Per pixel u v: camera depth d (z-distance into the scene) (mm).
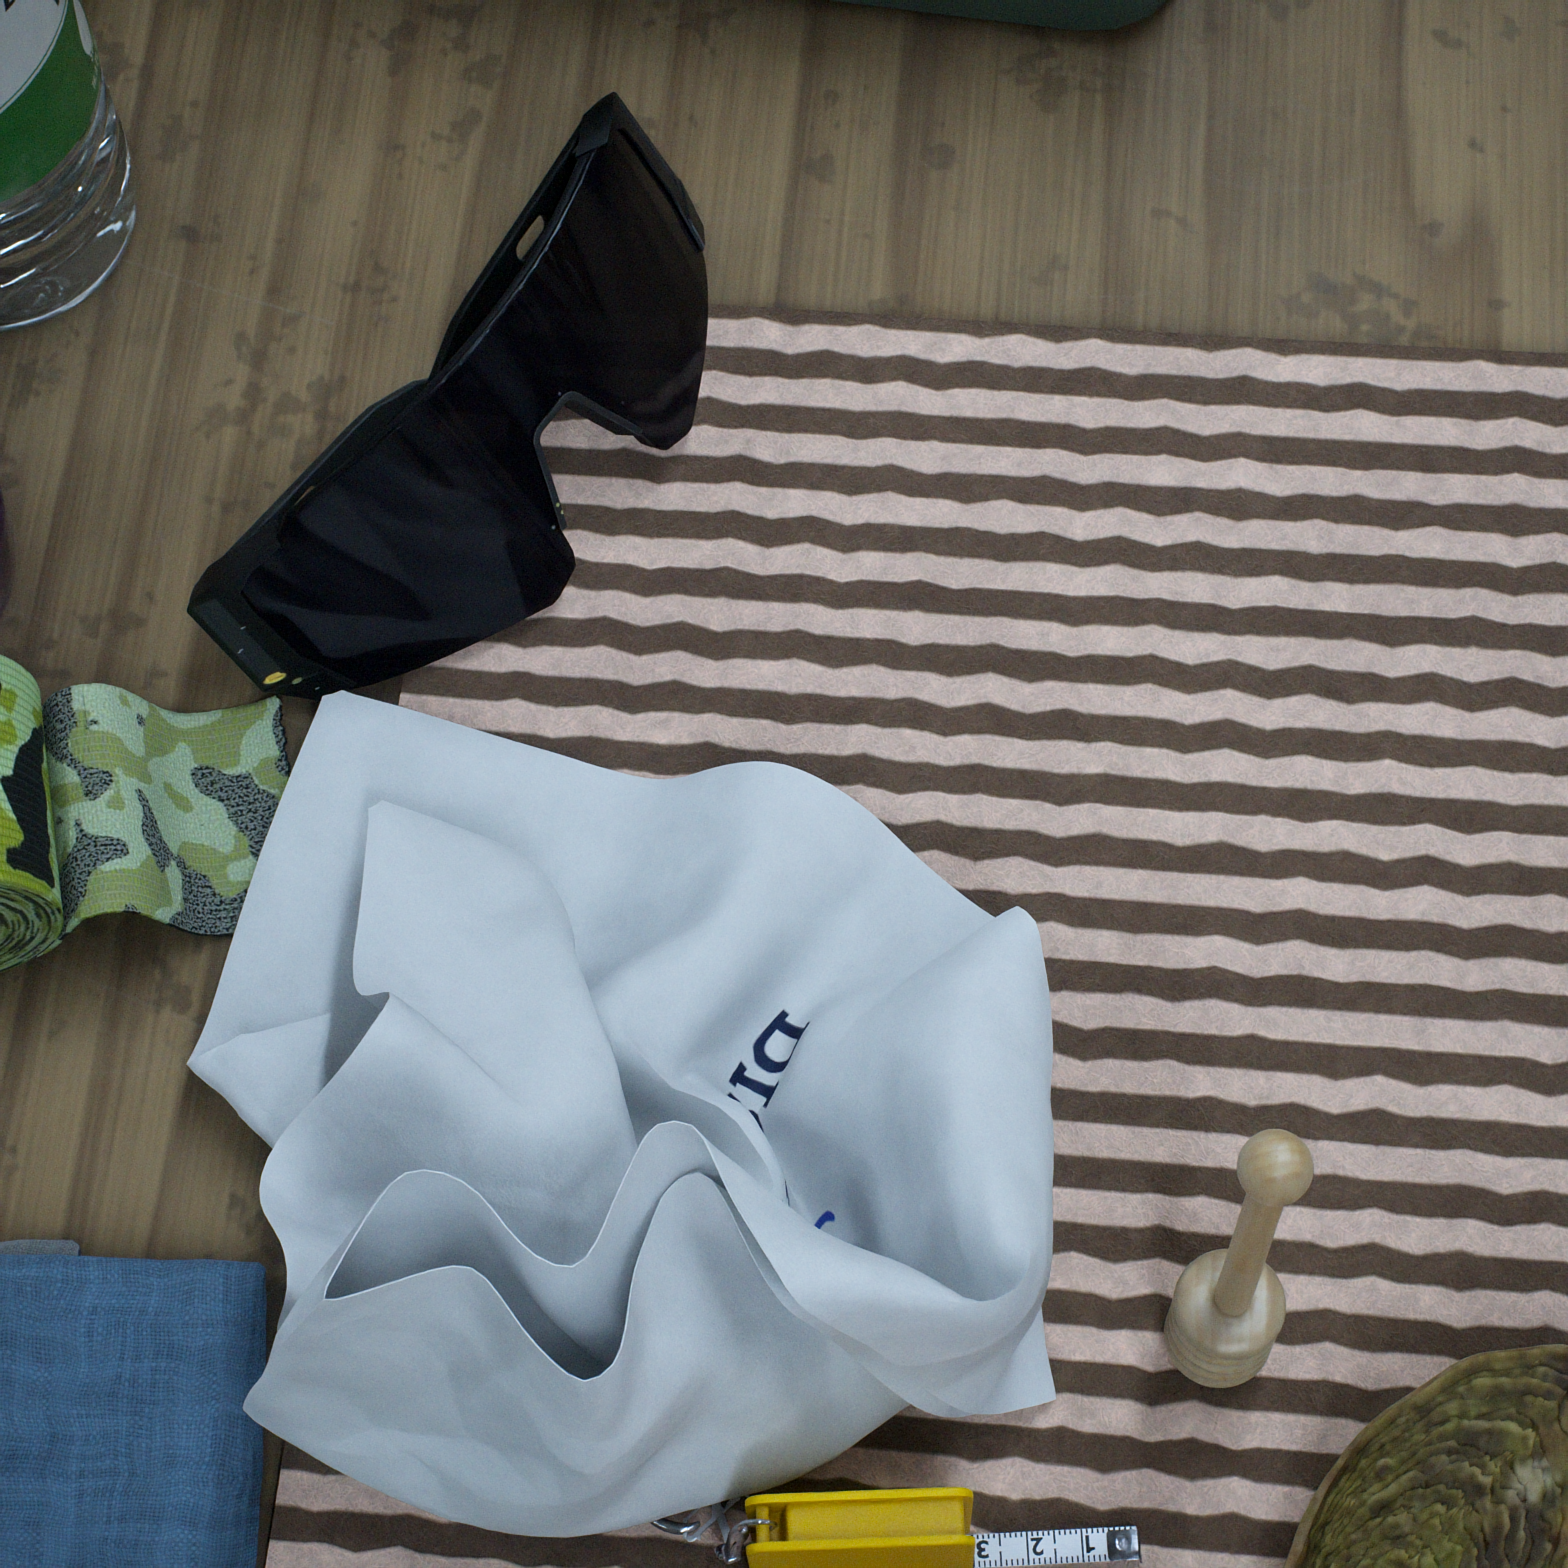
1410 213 729
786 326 717
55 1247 635
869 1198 619
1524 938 656
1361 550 691
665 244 703
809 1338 594
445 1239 561
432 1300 548
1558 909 658
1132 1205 636
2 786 633
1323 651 682
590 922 659
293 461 711
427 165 741
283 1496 617
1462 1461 587
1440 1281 628
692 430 707
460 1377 562
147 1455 618
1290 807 668
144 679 691
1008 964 613
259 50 754
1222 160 736
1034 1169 589
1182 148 737
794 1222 565
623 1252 560
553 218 675
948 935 646
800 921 641
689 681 683
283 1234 577
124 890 648
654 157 714
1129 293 723
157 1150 649
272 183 740
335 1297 561
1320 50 747
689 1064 629
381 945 619
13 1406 620
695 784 660
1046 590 689
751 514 698
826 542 695
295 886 657
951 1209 586
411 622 676
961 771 673
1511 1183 636
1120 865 664
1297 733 675
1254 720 676
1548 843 664
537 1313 577
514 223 706
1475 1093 643
